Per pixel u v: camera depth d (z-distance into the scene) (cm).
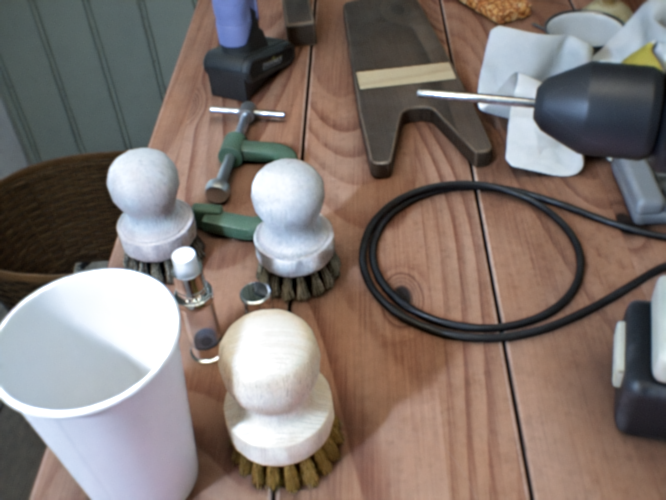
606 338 49.0
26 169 165.4
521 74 62.5
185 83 76.3
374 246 56.2
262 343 38.0
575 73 33.5
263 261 52.1
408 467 43.2
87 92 163.5
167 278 54.8
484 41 78.6
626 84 32.4
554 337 49.4
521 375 47.4
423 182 62.1
